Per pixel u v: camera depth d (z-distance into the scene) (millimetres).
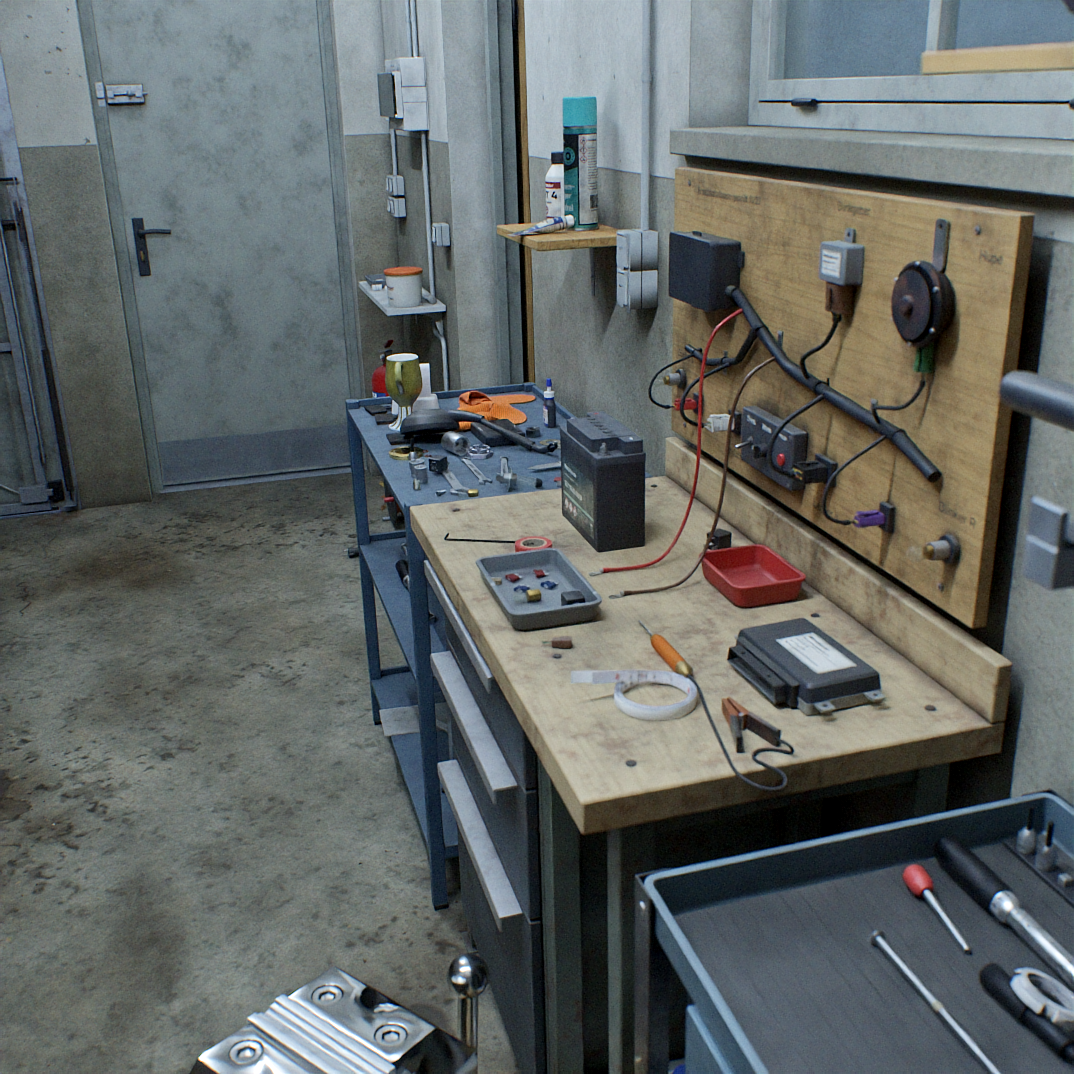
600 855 1579
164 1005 2117
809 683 1274
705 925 1081
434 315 4003
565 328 2666
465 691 1810
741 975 1020
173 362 4765
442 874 2314
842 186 1469
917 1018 968
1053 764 1219
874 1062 926
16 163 4226
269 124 4566
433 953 2225
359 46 4418
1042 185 1091
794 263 1526
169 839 2591
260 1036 1307
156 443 4820
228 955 2236
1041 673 1220
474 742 1668
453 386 3973
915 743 1233
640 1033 1134
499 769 1600
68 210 4329
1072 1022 934
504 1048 2000
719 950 1050
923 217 1246
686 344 1900
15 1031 2069
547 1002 1639
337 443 5068
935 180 1245
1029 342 1174
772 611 1535
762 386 1657
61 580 4010
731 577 1637
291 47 4497
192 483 4963
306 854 2526
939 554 1256
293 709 3123
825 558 1556
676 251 1770
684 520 1696
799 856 1122
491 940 1906
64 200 4314
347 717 3075
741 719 1250
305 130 4610
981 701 1264
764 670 1321
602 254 2364
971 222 1171
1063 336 1127
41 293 4393
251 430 4946
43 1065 1994
